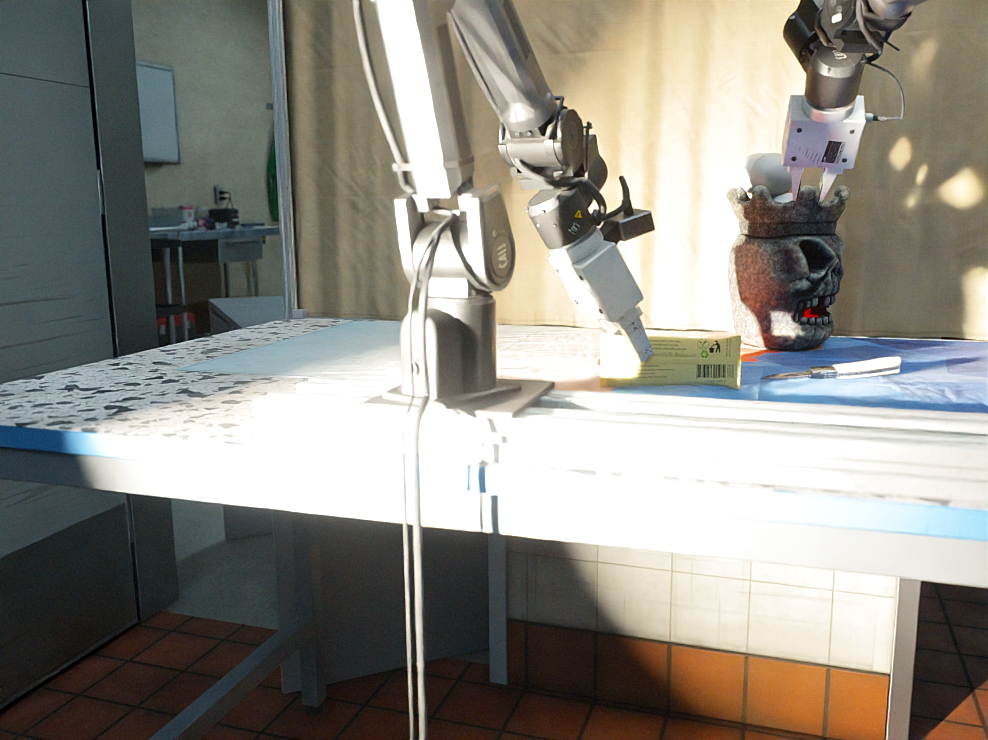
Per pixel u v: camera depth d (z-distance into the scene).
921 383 1.036
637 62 1.455
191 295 5.966
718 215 1.456
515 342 1.376
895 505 0.632
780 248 1.231
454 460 0.745
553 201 0.913
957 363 1.160
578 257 0.937
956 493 0.629
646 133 1.466
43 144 1.861
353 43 1.600
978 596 2.328
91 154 1.989
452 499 0.752
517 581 1.882
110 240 2.061
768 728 1.753
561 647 1.867
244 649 2.088
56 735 1.754
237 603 2.331
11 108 1.782
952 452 0.625
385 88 1.601
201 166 6.001
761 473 0.669
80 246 1.971
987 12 1.293
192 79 5.870
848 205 1.394
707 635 1.767
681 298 1.496
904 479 0.638
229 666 2.011
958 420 0.698
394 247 1.641
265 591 2.403
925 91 1.325
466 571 2.019
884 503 0.634
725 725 1.765
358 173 1.644
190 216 5.637
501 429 0.729
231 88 6.274
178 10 5.708
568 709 1.826
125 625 2.164
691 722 1.776
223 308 2.403
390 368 1.166
